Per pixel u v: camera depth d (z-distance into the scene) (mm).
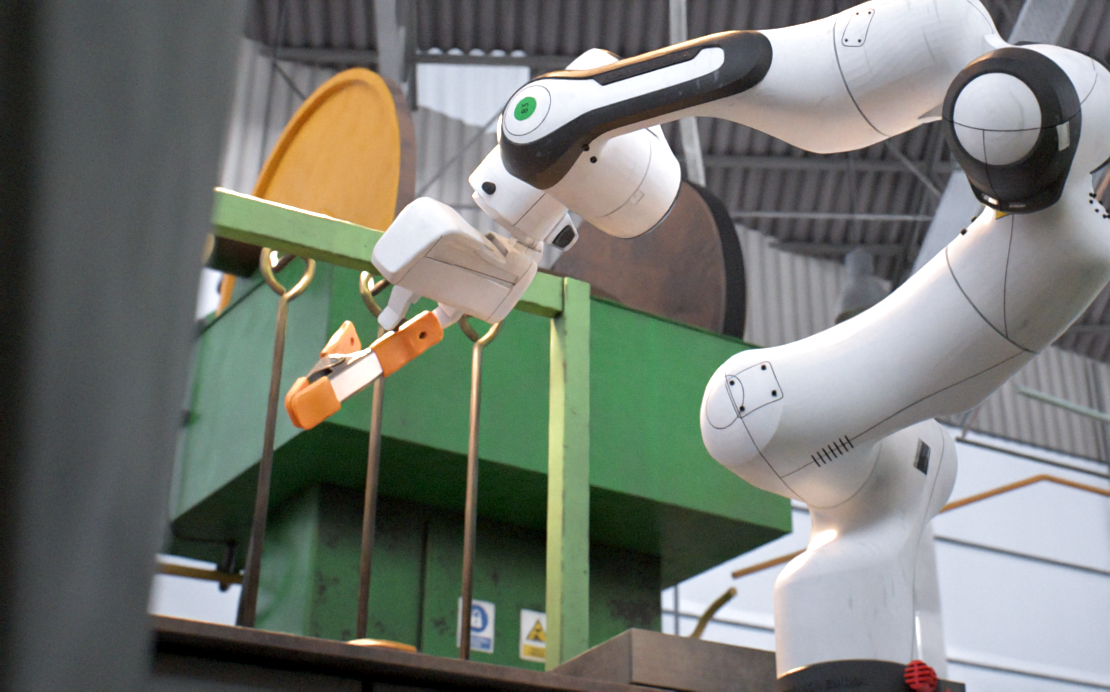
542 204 1690
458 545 5169
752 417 1458
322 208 5635
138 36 288
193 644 1370
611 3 15629
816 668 1398
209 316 6304
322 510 4991
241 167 15058
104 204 270
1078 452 18778
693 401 5468
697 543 5512
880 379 1464
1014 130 1368
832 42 1508
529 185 1684
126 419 308
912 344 1459
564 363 2485
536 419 5093
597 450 5169
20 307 230
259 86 15574
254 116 15401
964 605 16949
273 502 5150
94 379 273
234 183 14955
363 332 4888
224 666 1382
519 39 15923
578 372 2488
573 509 2379
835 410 1464
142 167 302
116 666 325
